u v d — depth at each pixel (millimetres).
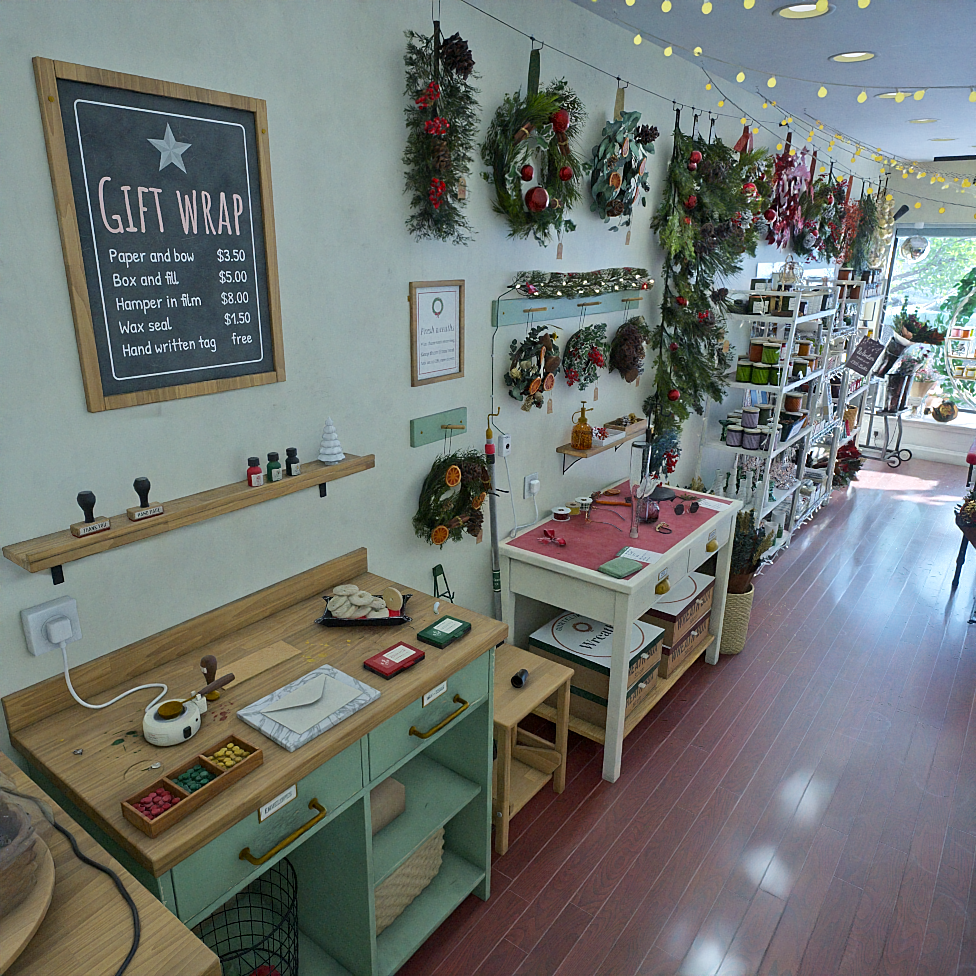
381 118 1782
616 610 2289
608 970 1831
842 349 4732
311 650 1636
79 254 1277
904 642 3384
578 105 2188
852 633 3456
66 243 1257
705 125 3263
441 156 1856
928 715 2856
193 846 1129
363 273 1833
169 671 1548
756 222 3737
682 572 2615
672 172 2952
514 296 2365
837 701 2935
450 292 2104
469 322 2207
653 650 2640
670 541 2560
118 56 1284
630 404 3211
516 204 2103
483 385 2325
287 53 1545
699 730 2745
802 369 3825
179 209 1413
